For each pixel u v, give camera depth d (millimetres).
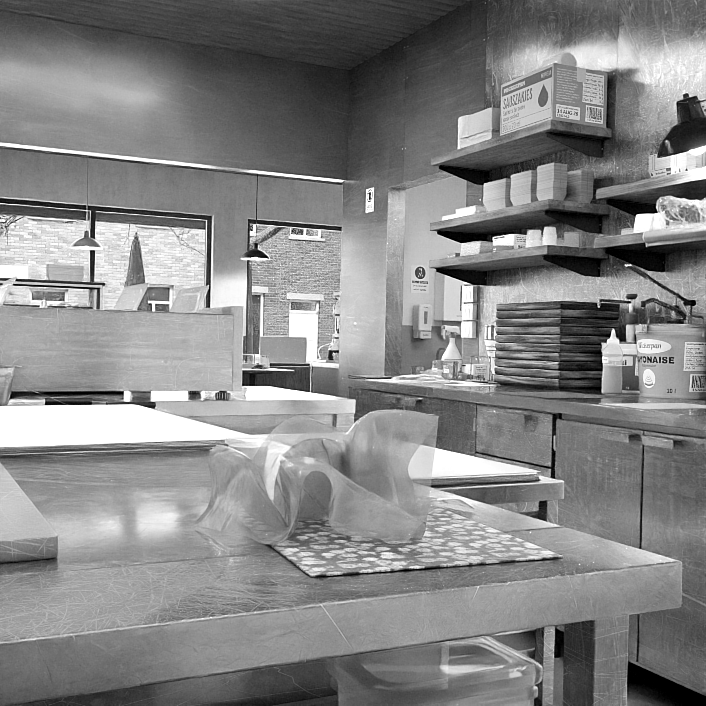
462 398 3557
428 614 673
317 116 6228
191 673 594
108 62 5605
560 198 3919
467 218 4394
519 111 4072
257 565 736
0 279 5382
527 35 4537
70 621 582
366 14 5259
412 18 5297
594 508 2907
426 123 5394
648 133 3797
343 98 6310
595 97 3957
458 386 3876
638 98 3851
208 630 599
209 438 1508
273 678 933
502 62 4722
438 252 6621
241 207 10455
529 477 1977
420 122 5456
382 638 656
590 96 3944
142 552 772
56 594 642
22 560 732
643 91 3825
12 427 1614
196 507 981
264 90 6055
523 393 3418
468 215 4387
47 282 5499
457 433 3642
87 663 565
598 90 3963
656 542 2670
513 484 1930
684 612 2573
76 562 733
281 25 5489
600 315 3784
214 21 5420
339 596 652
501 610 702
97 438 1472
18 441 1407
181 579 689
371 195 6005
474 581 702
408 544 815
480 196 4885
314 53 5980
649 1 3802
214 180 10306
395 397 4097
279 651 621
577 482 2981
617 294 3947
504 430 3362
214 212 10316
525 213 4011
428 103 5377
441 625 678
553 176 3893
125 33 5646
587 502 2937
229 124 5954
